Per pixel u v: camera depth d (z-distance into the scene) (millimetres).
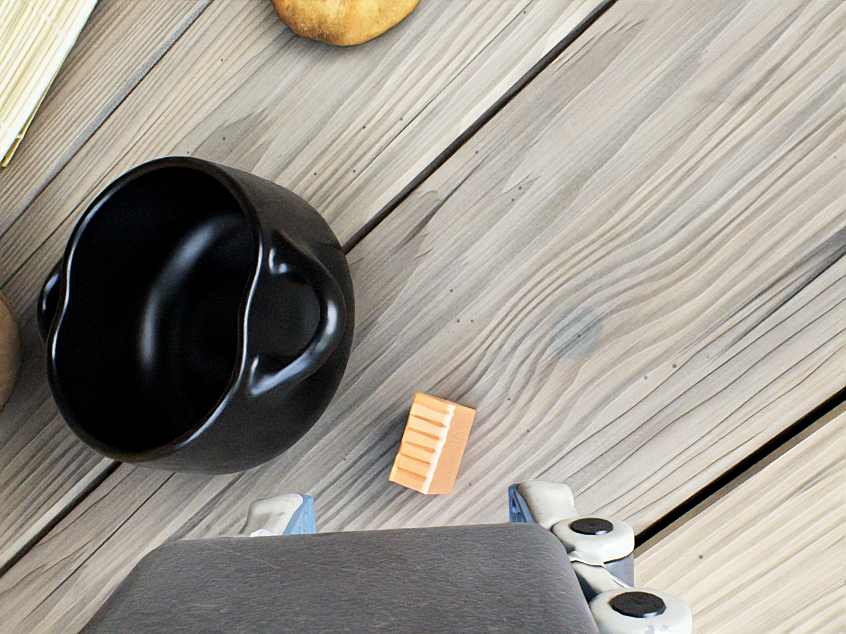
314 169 326
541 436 263
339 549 60
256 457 281
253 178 281
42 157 410
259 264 255
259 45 352
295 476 305
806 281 235
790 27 249
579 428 258
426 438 265
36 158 412
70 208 392
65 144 404
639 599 127
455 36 305
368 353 300
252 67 352
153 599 53
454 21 307
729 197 249
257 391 254
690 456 241
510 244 281
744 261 244
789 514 226
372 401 295
